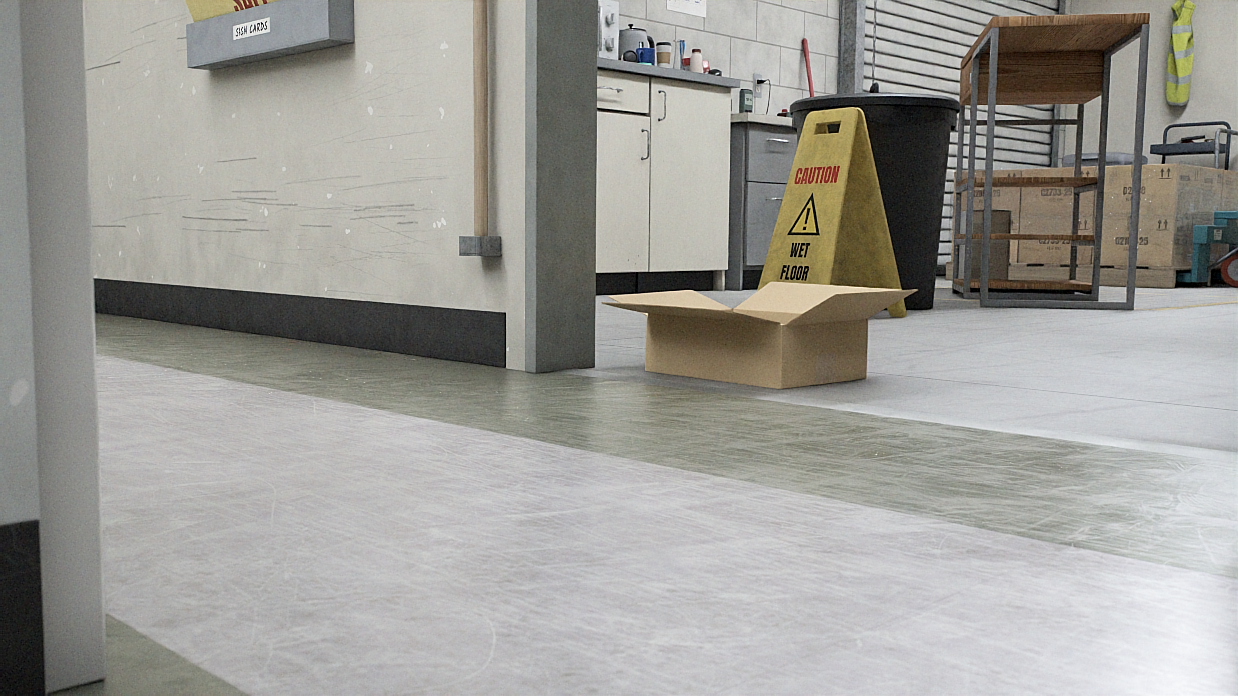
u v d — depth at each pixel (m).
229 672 0.644
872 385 1.908
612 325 3.109
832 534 0.953
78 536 0.614
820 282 3.331
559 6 2.000
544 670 0.651
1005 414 1.609
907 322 3.319
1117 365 2.245
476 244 2.058
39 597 0.575
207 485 1.114
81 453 0.611
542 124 1.993
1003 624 0.736
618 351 2.422
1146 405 1.710
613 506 1.043
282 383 1.863
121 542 0.909
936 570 0.853
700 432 1.438
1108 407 1.686
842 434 1.434
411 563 0.858
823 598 0.785
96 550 0.621
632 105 4.574
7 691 0.568
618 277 4.691
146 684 0.626
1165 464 1.264
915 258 3.845
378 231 2.357
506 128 2.058
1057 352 2.489
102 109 3.272
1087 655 0.683
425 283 2.256
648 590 0.798
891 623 0.735
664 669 0.654
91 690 0.617
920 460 1.272
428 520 0.987
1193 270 5.814
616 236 4.568
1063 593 0.801
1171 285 5.733
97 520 0.620
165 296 3.059
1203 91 7.847
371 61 2.336
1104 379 2.020
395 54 2.277
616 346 2.529
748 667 0.658
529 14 1.978
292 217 2.589
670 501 1.065
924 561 0.877
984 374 2.077
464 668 0.653
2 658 0.565
